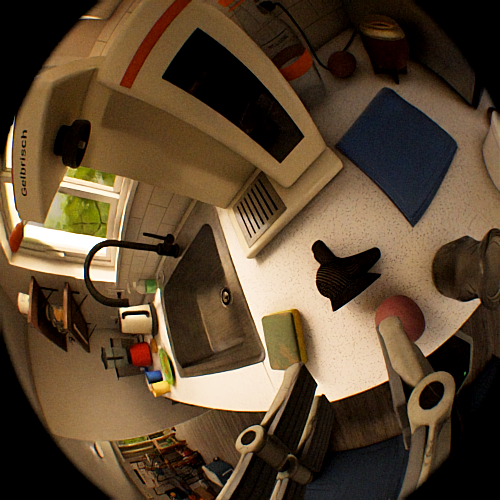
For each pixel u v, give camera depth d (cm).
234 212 36.4
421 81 11.6
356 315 21.3
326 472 48.9
